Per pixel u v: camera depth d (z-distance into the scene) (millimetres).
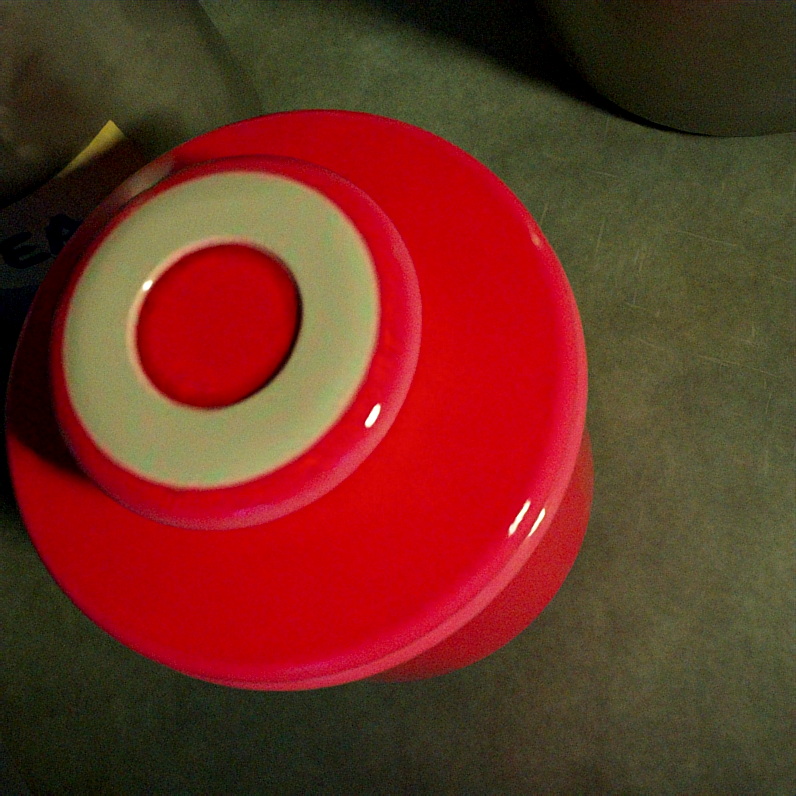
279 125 206
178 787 269
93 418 172
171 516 168
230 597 182
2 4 205
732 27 236
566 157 291
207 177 180
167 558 186
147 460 168
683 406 266
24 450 200
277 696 269
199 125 271
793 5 228
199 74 268
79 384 174
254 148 205
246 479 164
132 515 189
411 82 308
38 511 196
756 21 233
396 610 176
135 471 169
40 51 217
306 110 207
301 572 180
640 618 255
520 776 252
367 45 315
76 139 238
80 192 248
